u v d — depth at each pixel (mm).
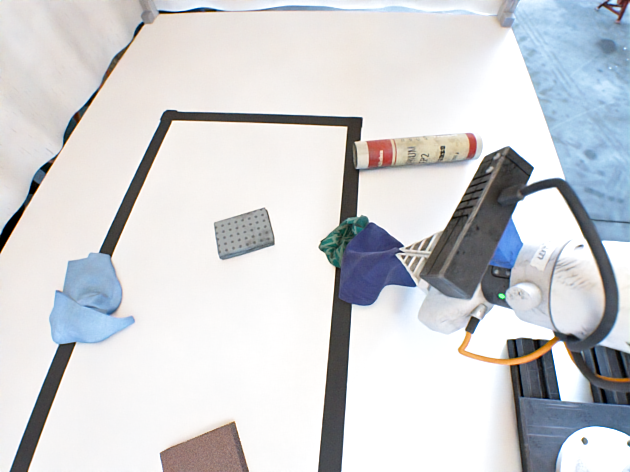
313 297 471
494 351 419
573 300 190
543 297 206
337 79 704
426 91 668
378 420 390
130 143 651
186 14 892
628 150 1546
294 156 604
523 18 2150
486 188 212
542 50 1966
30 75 593
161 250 525
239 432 392
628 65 1862
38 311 486
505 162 218
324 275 487
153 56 800
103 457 385
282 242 518
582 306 185
